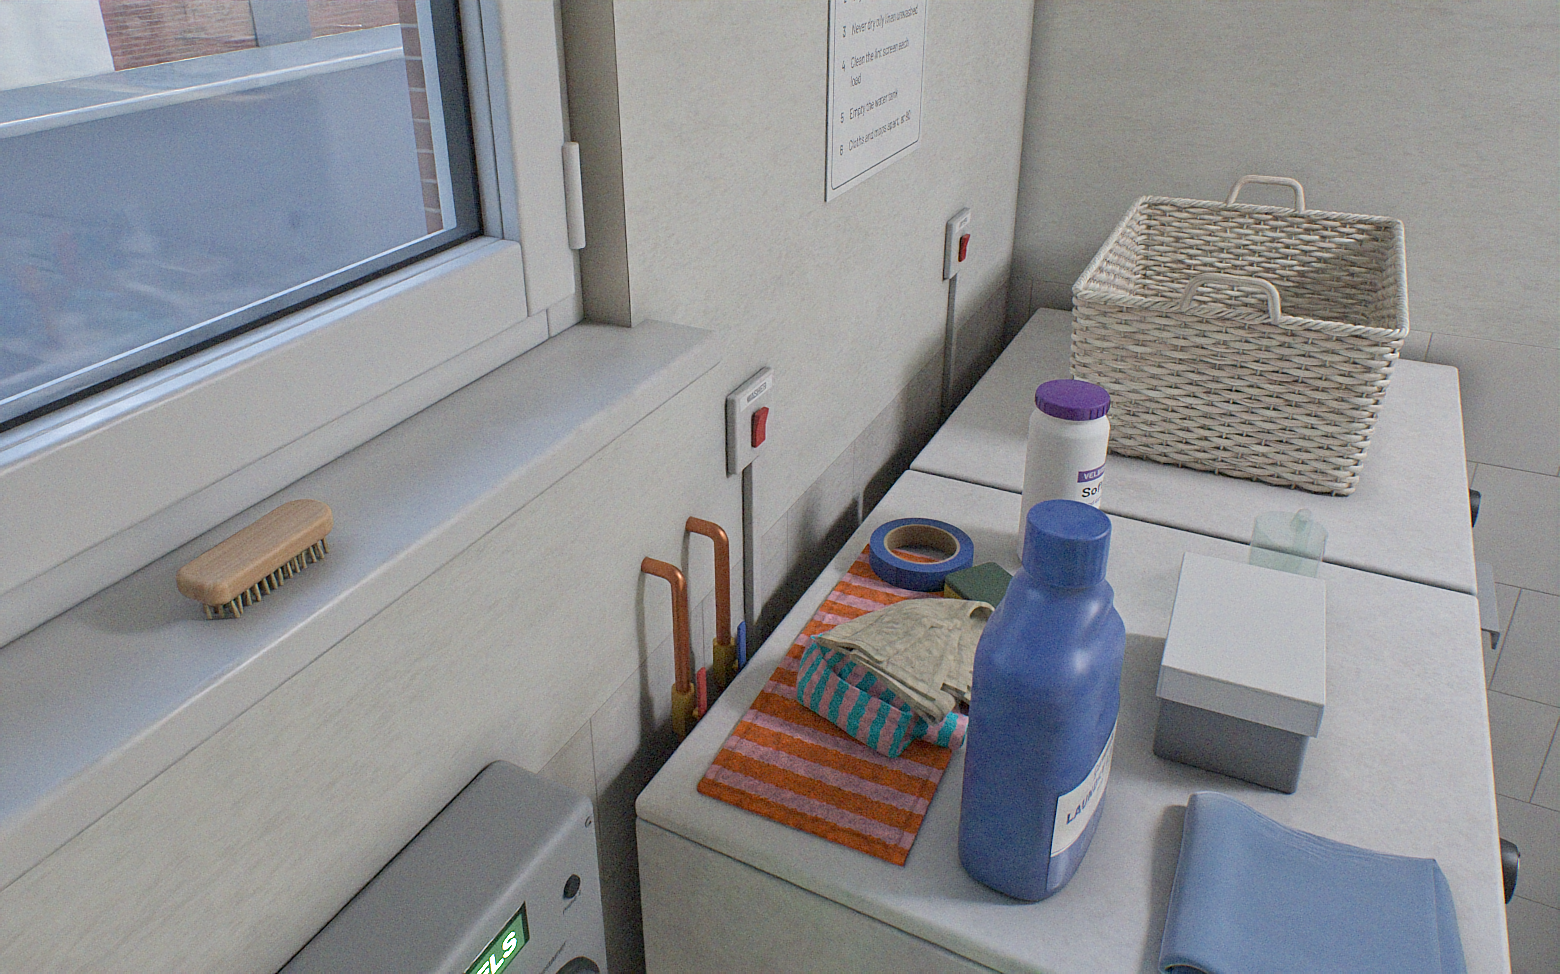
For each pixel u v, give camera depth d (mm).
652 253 935
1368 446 1334
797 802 934
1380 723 1001
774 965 935
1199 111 1761
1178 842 887
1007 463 1463
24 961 546
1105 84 1815
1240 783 942
